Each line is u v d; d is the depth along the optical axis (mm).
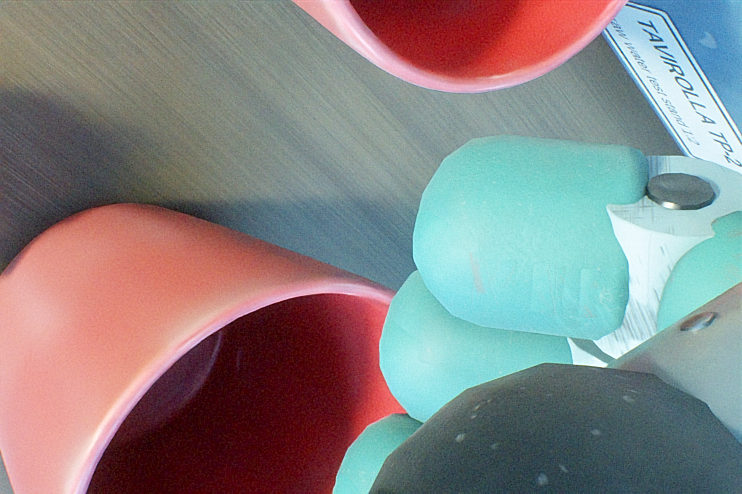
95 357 270
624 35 409
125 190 350
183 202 362
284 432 356
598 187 128
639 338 129
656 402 64
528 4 307
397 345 147
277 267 281
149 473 361
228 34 351
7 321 314
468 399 68
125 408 256
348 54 378
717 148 442
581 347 142
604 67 447
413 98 400
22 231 336
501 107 424
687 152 466
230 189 370
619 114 461
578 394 65
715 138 435
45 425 273
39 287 310
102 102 336
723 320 73
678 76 409
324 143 385
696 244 122
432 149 412
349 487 153
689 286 121
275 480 351
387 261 418
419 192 416
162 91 345
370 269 415
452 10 311
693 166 133
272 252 296
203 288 273
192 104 352
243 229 378
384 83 390
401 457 67
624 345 131
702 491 60
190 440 369
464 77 279
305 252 396
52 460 265
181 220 324
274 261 286
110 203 348
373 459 152
